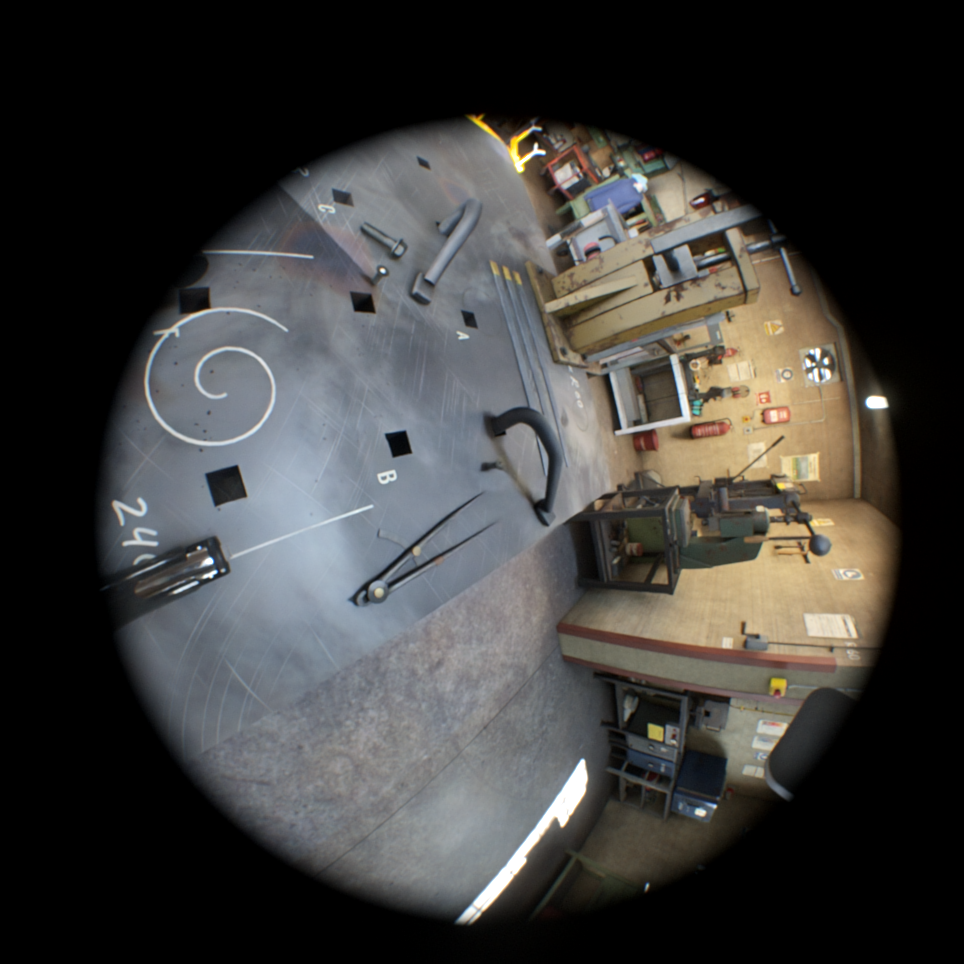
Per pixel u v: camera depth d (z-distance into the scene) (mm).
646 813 2487
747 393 2591
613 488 2828
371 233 244
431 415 315
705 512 2390
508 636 1597
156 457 136
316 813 758
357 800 885
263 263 177
